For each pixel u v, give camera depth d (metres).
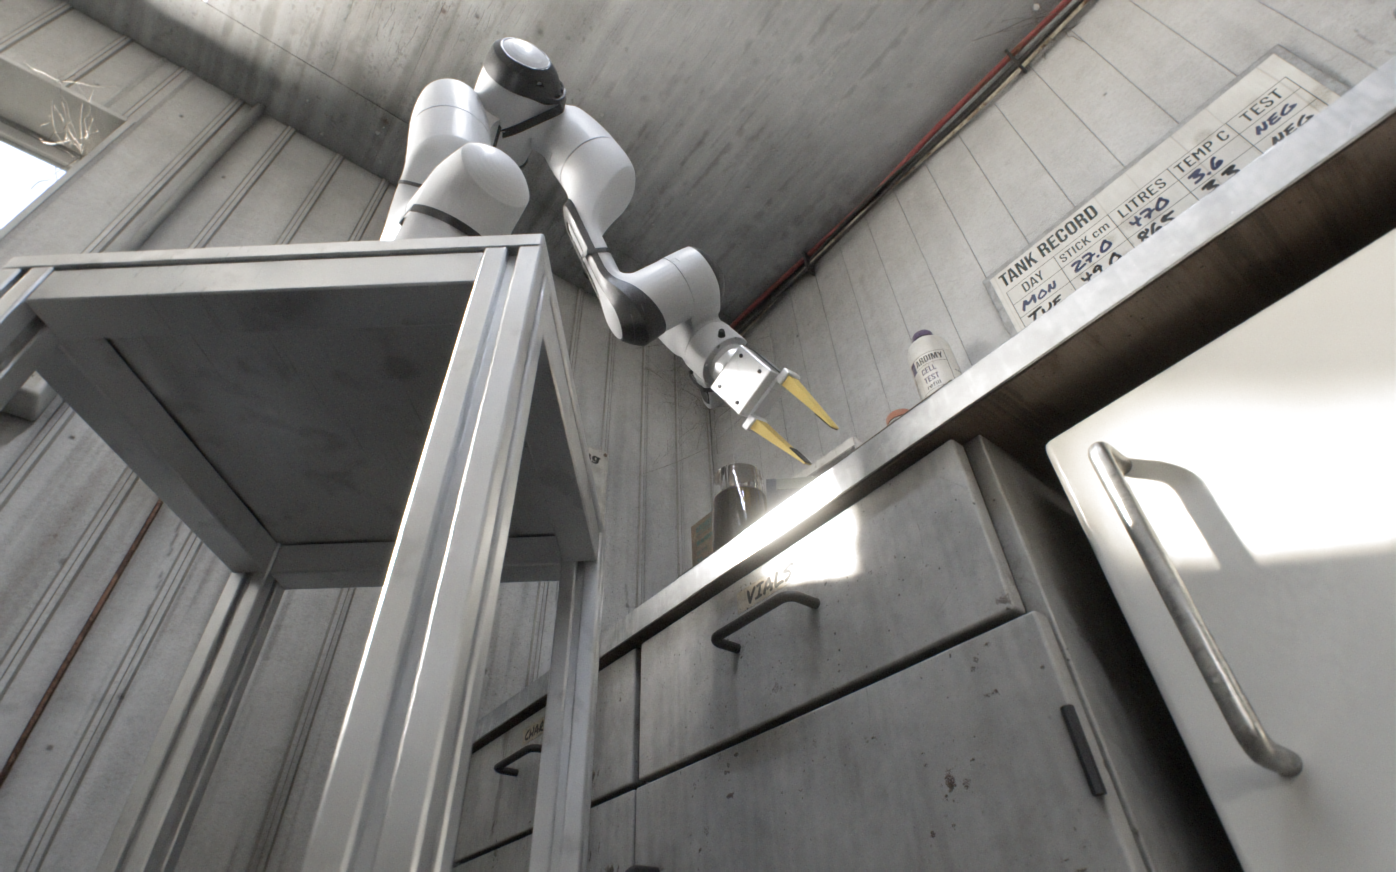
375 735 0.263
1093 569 0.570
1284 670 0.367
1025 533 0.519
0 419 1.008
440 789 0.259
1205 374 0.462
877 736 0.518
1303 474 0.394
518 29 1.581
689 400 2.158
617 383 1.981
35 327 0.476
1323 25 1.054
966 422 0.569
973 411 0.559
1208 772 0.376
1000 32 1.615
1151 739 0.456
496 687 1.259
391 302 0.472
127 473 1.071
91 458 1.055
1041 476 0.620
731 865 0.583
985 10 1.579
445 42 1.596
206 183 1.476
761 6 1.561
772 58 1.645
